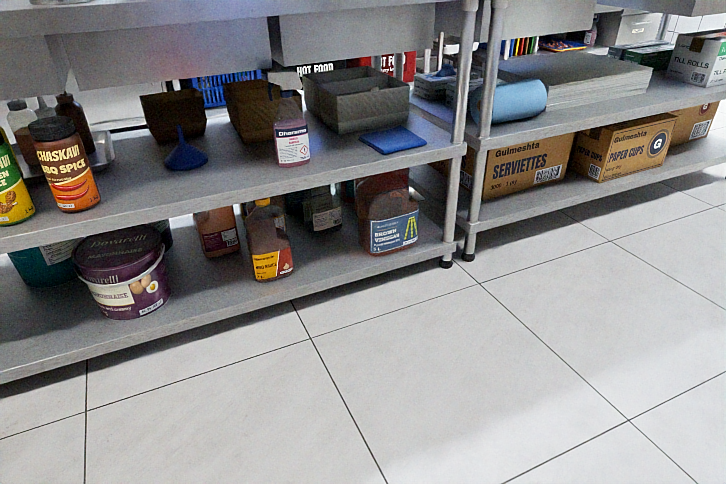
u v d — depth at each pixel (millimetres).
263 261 1441
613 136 1787
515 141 1544
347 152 1423
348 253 1614
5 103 2310
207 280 1504
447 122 1627
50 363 1249
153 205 1169
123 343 1310
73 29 910
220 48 1176
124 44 1090
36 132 1039
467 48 1312
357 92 1647
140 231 1391
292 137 1293
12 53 1014
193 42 1145
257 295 1437
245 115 1447
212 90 2812
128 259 1272
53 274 1466
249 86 1651
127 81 1128
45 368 1250
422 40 1387
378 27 1314
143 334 1322
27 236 1075
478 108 1583
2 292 1473
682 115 2099
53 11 884
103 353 1299
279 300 1461
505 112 1540
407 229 1578
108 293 1290
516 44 3486
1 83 1031
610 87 1769
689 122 2148
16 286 1497
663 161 2002
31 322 1356
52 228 1089
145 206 1165
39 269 1442
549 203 1764
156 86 2564
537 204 1758
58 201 1129
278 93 1574
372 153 1414
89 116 2502
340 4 1090
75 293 1462
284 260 1468
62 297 1447
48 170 1083
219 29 1155
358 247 1643
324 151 1433
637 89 1836
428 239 1677
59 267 1466
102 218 1124
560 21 1554
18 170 1085
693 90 1878
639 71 1791
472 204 1621
